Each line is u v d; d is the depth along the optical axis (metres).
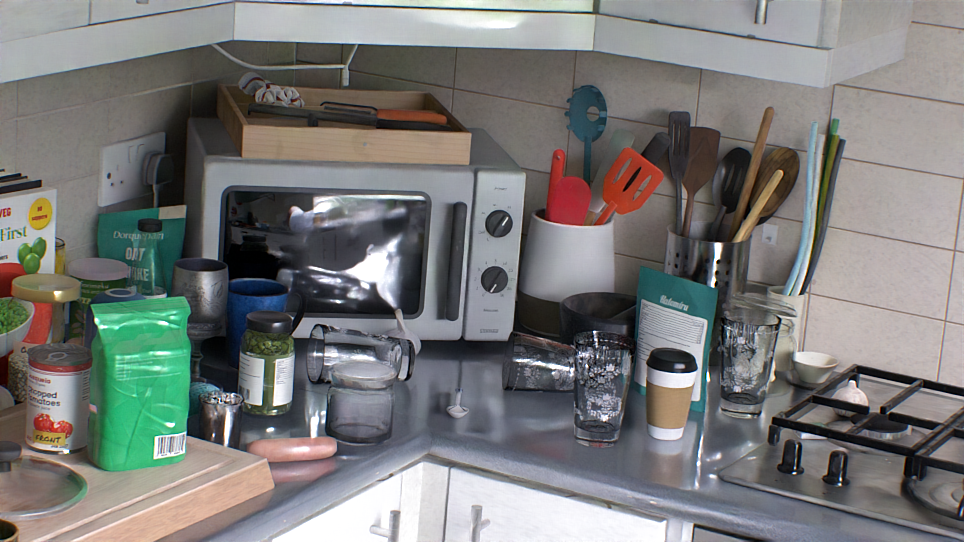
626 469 2.959
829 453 3.054
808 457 3.032
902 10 3.244
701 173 3.458
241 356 3.029
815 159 3.339
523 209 3.636
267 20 3.043
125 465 2.717
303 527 2.840
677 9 3.104
